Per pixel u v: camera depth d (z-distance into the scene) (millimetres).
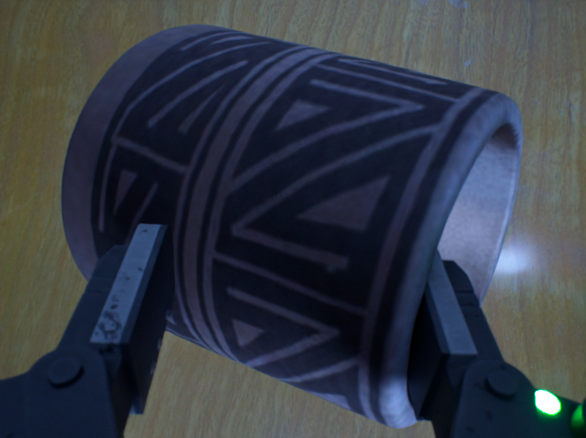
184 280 123
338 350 106
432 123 104
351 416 396
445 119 104
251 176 111
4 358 395
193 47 139
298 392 398
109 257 108
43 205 422
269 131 113
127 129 128
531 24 479
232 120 118
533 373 408
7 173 427
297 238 104
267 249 108
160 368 398
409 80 118
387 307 97
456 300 100
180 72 131
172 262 120
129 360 88
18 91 444
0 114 439
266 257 108
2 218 419
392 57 466
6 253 413
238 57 133
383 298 97
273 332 114
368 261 98
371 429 394
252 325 117
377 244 97
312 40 466
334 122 109
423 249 94
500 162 150
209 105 122
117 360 87
